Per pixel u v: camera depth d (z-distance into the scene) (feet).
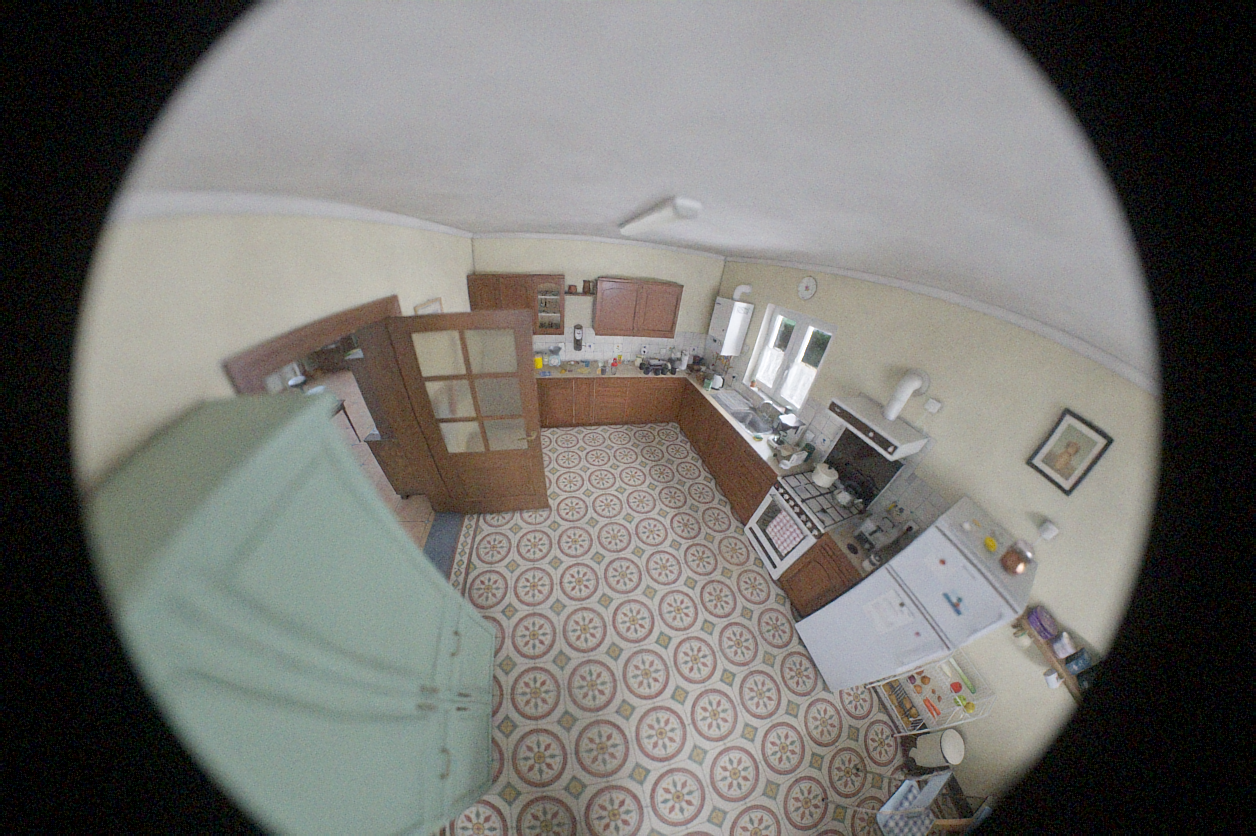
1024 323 2.023
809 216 2.654
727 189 2.497
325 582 1.284
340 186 1.894
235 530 0.710
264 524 0.918
